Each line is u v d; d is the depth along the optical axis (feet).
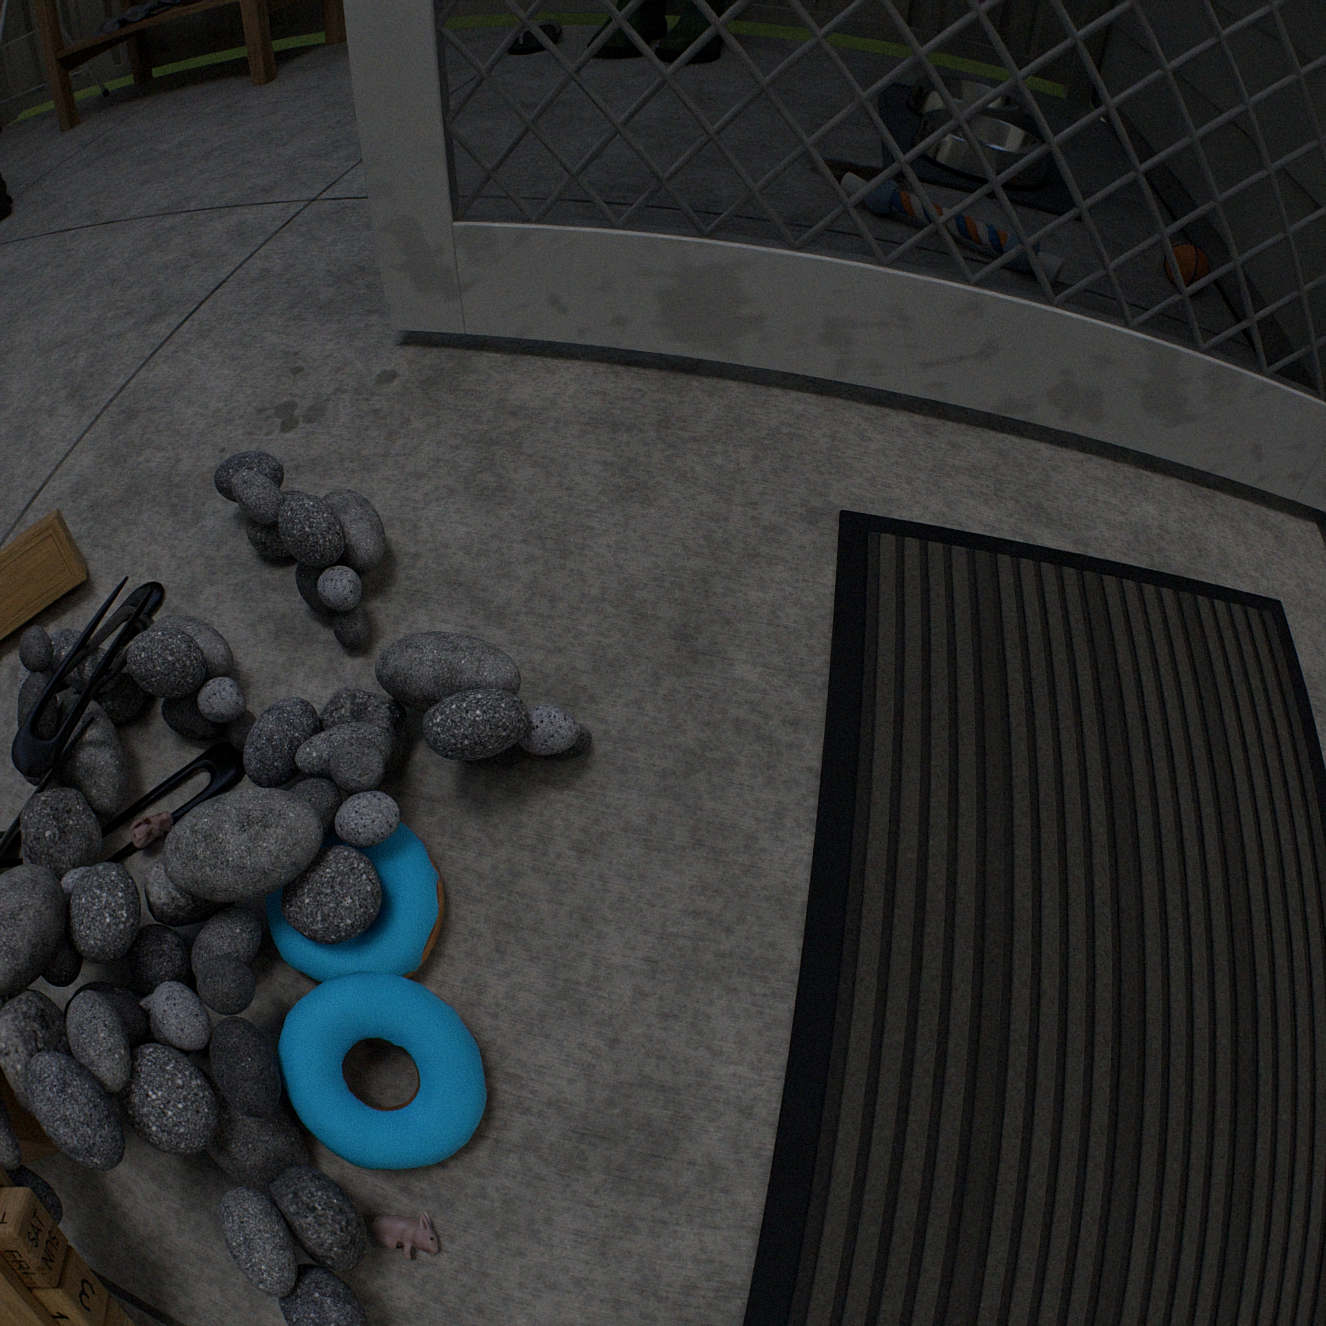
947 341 2.001
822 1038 1.282
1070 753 1.583
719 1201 1.131
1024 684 1.688
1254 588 1.914
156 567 1.835
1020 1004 1.292
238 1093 0.976
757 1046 1.286
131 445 2.110
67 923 1.046
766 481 2.031
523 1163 1.157
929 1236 1.063
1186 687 1.684
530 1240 1.080
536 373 2.263
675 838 1.501
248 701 1.629
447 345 2.346
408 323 2.265
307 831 1.168
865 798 1.532
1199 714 1.653
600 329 2.190
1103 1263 1.003
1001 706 1.655
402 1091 1.212
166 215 3.126
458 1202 1.109
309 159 3.380
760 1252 1.070
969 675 1.686
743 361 2.191
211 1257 0.986
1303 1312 0.848
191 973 1.289
